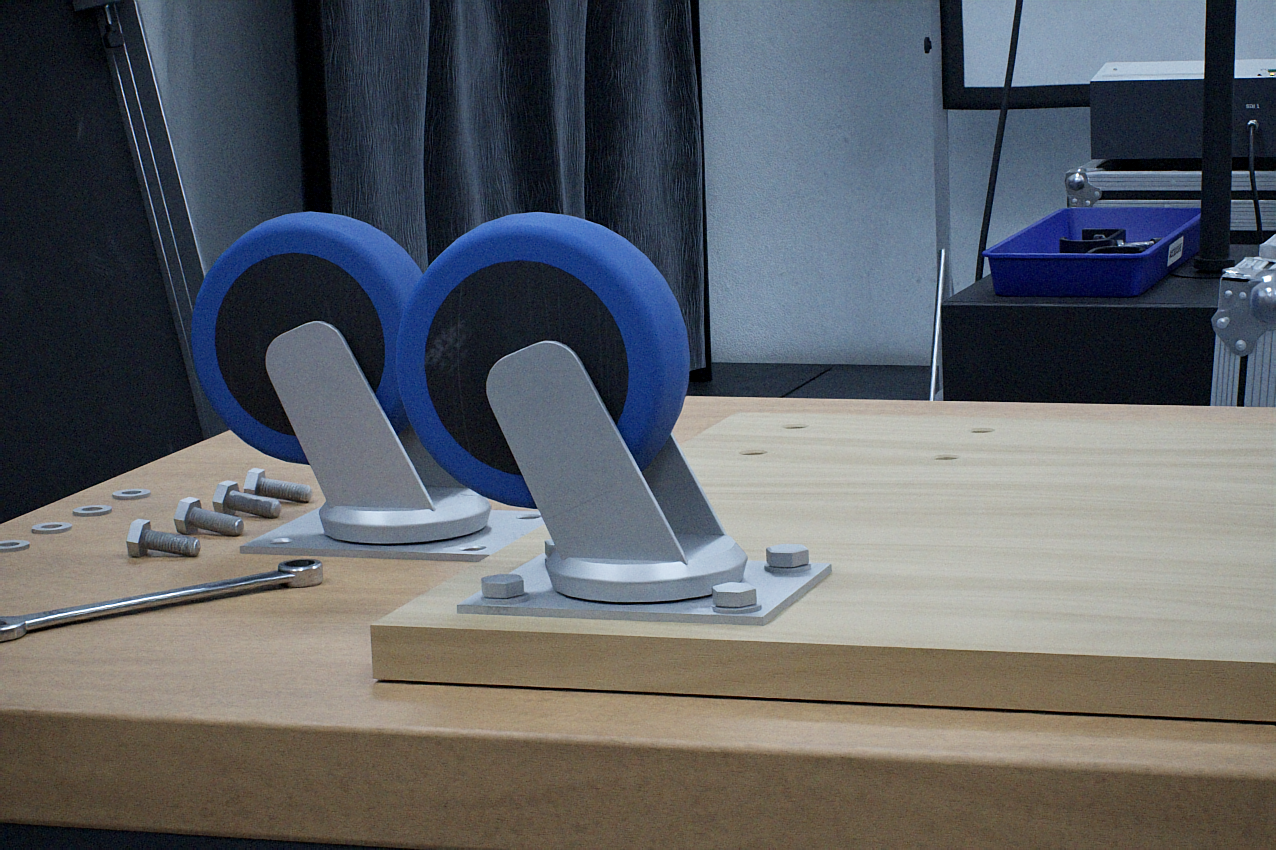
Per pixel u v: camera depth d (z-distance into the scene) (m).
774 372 7.359
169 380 5.248
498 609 1.154
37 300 4.934
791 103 7.401
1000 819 1.037
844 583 1.182
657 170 6.970
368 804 1.102
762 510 1.308
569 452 1.155
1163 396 3.873
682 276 7.092
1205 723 1.063
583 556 1.160
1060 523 1.266
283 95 5.972
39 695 1.150
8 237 4.893
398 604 1.263
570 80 6.510
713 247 7.511
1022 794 1.034
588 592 1.152
